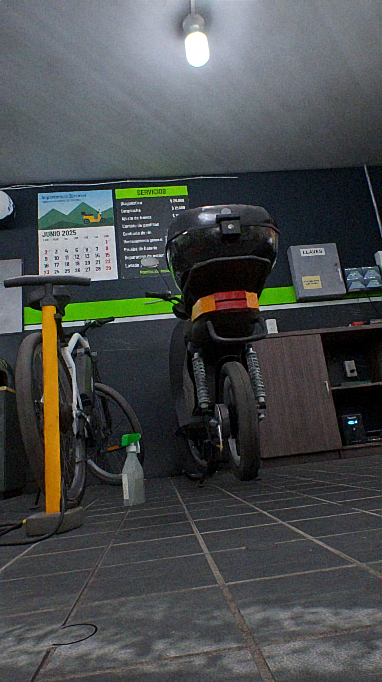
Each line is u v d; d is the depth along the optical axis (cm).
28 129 295.3
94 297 328.3
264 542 68.1
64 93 270.0
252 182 366.6
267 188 366.1
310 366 282.0
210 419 159.5
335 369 326.5
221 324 153.9
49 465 108.2
